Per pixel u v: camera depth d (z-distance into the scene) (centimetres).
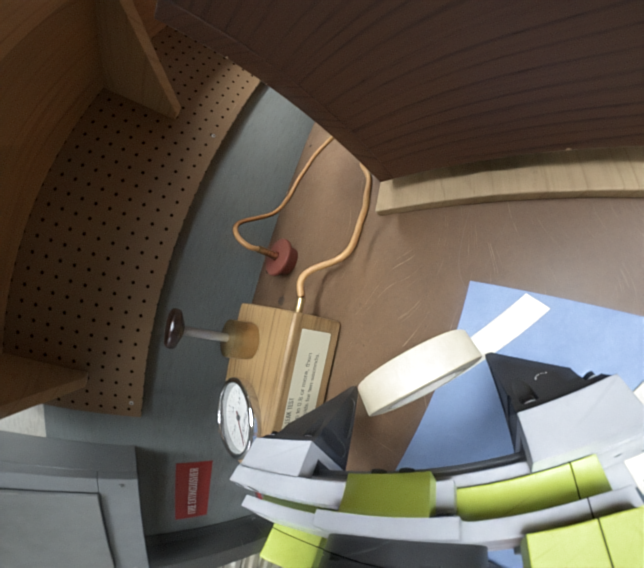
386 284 22.5
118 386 27.1
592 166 8.8
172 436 35.4
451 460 13.1
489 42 5.8
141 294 29.9
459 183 17.6
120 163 24.5
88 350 23.9
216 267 40.9
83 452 20.7
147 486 30.1
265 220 46.9
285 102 45.6
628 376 6.1
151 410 32.9
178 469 35.4
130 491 21.3
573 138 8.1
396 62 9.1
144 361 30.4
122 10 8.2
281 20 7.4
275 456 9.6
